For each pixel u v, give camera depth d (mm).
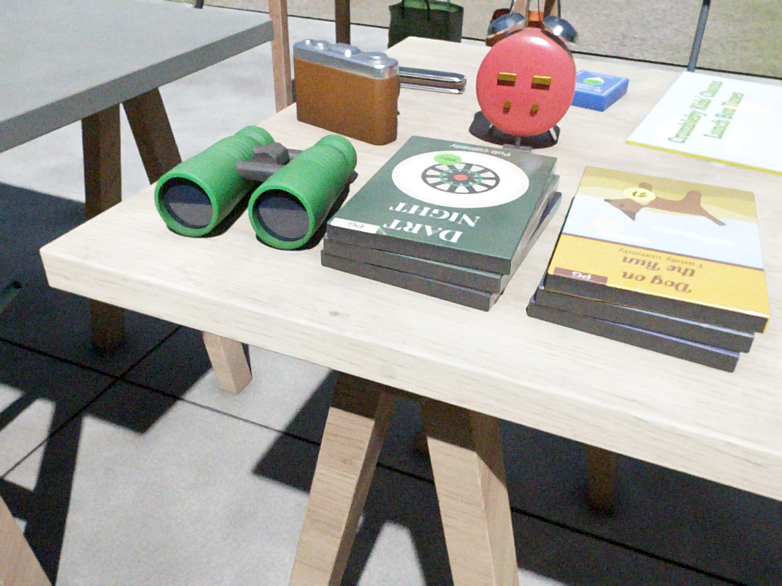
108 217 600
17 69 939
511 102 718
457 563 641
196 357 1674
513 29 2464
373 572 1206
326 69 747
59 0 1292
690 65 2291
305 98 783
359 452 618
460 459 575
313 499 677
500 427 1506
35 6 1247
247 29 1163
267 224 560
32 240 2112
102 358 1662
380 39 4204
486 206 541
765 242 596
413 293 516
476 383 451
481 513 597
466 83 912
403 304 503
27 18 1173
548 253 570
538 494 1356
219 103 3175
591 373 445
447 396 466
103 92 911
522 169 602
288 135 769
